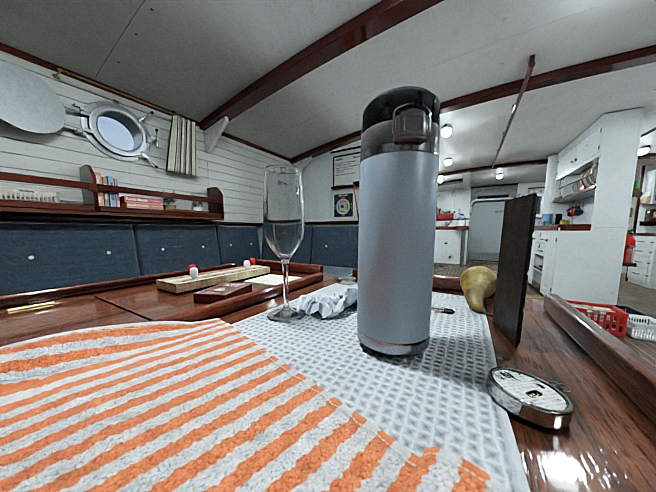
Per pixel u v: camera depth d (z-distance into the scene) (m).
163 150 1.772
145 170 1.682
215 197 2.030
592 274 2.440
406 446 0.140
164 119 1.768
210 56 1.378
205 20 1.168
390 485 0.115
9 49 1.163
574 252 2.494
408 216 0.212
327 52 1.370
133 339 0.254
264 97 1.714
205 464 0.126
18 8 1.018
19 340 0.281
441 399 0.179
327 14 1.197
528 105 2.177
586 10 1.235
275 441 0.139
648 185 3.682
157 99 1.660
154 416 0.158
